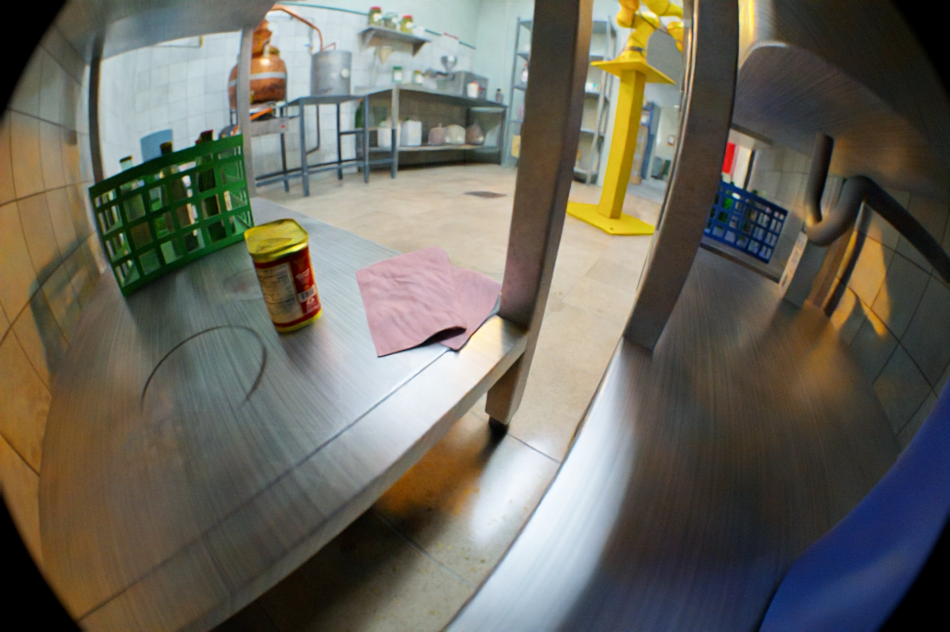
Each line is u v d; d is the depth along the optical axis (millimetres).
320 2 1274
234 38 958
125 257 222
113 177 158
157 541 55
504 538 261
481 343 251
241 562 76
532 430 395
